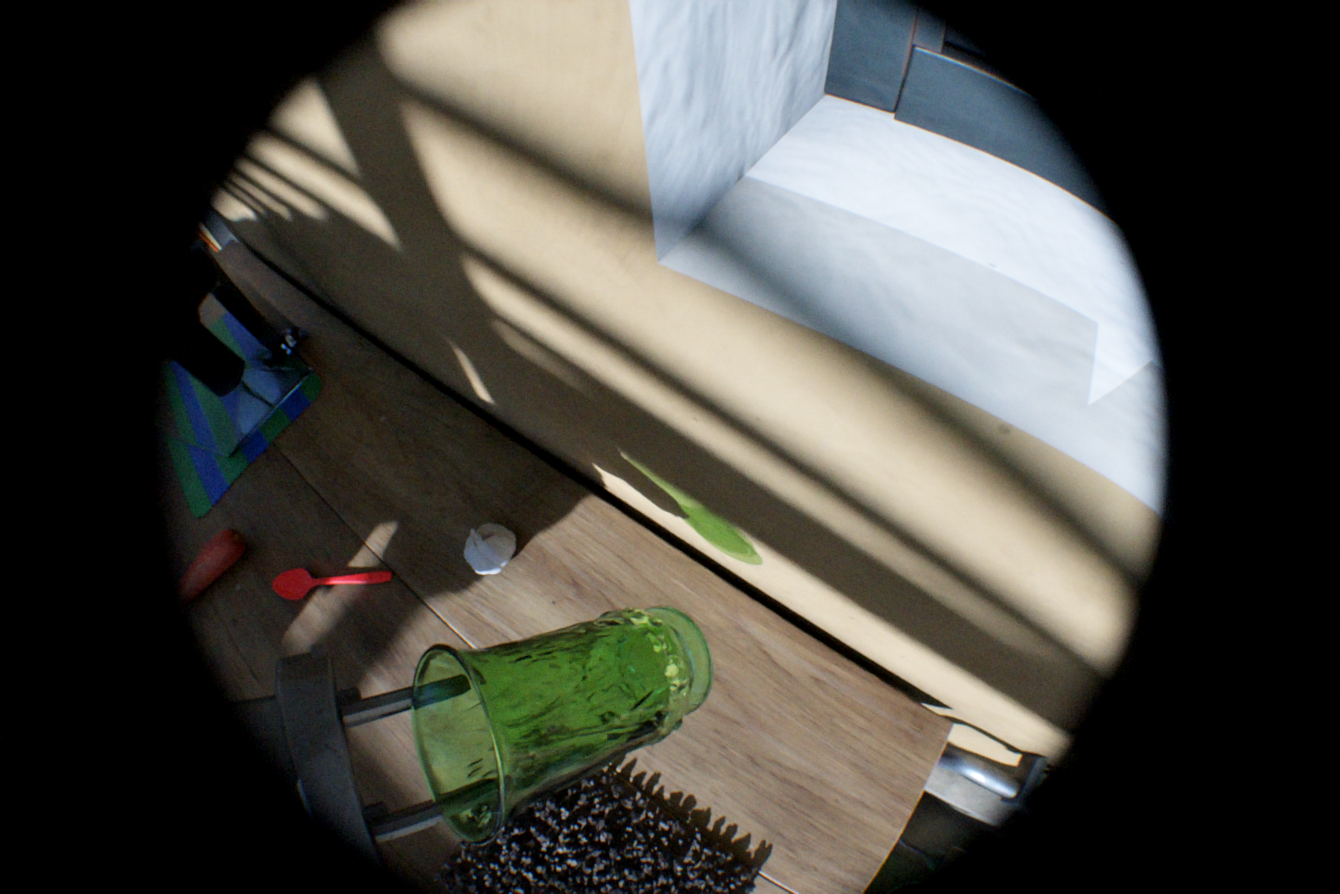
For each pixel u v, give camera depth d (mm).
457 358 421
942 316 128
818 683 384
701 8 97
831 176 162
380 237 280
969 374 120
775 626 410
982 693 288
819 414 154
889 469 154
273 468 534
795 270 140
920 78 159
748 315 144
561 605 433
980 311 128
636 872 312
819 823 333
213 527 501
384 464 522
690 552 495
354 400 571
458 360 425
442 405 554
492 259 208
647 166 121
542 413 394
